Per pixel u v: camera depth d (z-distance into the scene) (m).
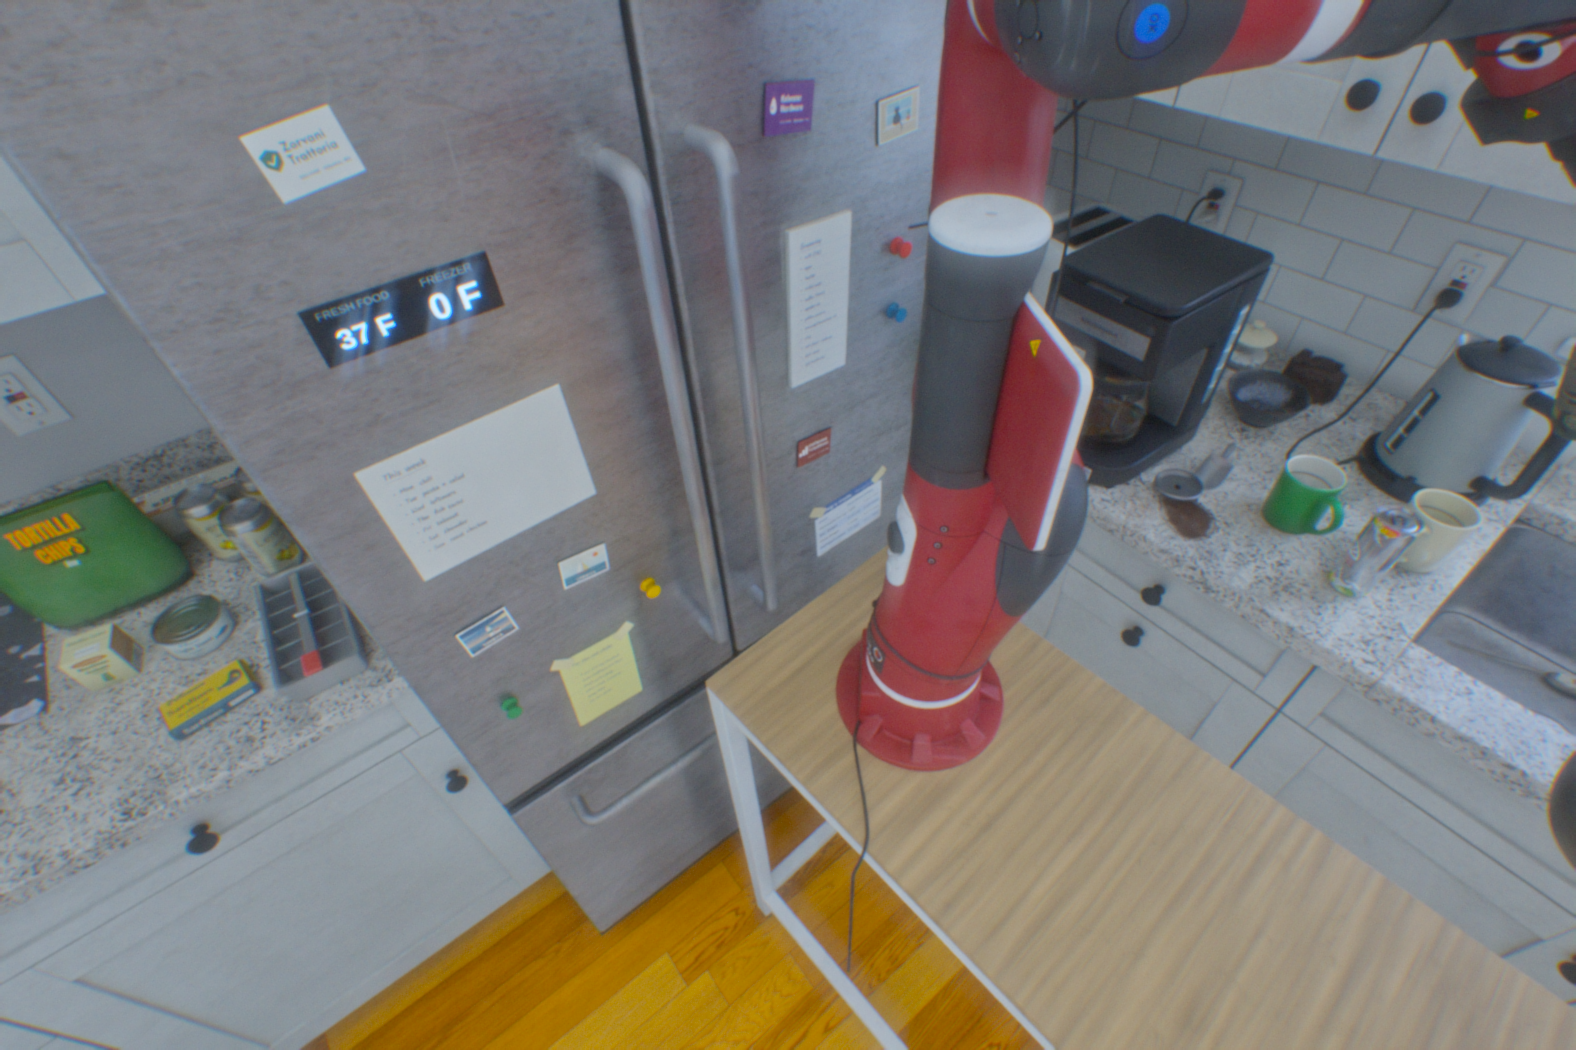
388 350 0.616
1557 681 1.192
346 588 0.714
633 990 1.533
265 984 1.242
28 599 1.019
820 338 0.920
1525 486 1.029
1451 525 1.043
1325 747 1.090
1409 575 1.052
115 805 0.892
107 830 0.871
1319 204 1.287
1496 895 0.985
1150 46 0.422
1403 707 0.927
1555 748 0.866
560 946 1.597
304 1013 1.352
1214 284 0.982
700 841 1.559
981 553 0.680
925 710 0.836
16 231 0.764
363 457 0.653
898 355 1.052
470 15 0.524
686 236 0.731
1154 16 0.410
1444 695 0.919
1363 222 1.249
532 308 0.674
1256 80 1.004
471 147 0.571
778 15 0.664
